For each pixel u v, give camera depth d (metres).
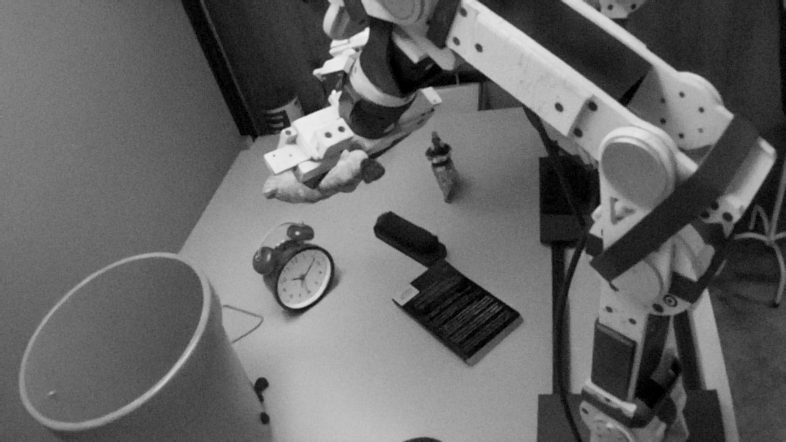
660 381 0.505
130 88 1.058
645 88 0.350
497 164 1.154
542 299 0.879
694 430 0.638
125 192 1.040
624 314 0.410
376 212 1.131
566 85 0.317
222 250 1.159
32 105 0.829
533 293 0.892
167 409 0.571
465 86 1.818
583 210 0.947
